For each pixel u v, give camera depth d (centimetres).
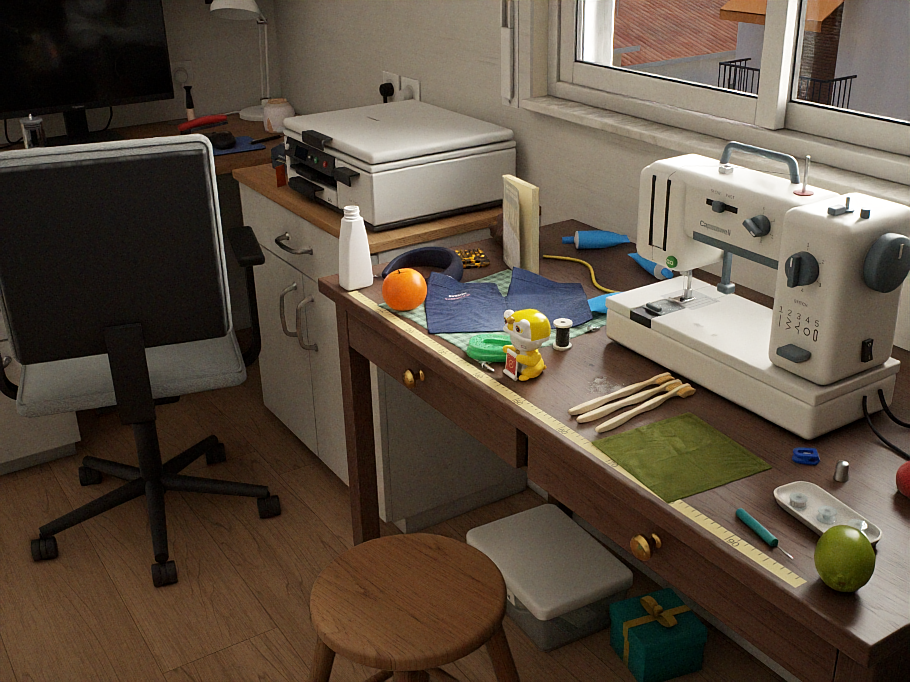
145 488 242.9
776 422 134.1
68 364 222.2
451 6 238.3
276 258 253.0
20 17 268.3
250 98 328.4
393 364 177.7
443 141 213.4
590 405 140.1
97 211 190.1
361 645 141.4
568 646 205.7
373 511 209.2
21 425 262.4
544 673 198.9
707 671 198.4
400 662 139.5
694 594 122.5
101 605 220.5
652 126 194.0
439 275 180.1
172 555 236.3
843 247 120.8
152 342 205.8
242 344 342.3
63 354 201.2
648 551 123.7
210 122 291.9
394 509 234.5
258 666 202.4
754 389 135.9
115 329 200.1
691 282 162.8
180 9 307.3
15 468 271.4
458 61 241.4
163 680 199.4
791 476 124.4
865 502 119.0
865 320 127.7
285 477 265.9
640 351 154.0
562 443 133.3
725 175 140.3
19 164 184.4
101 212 190.5
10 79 272.2
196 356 224.1
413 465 233.1
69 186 186.5
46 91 277.7
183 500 257.1
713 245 140.7
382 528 244.2
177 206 194.3
